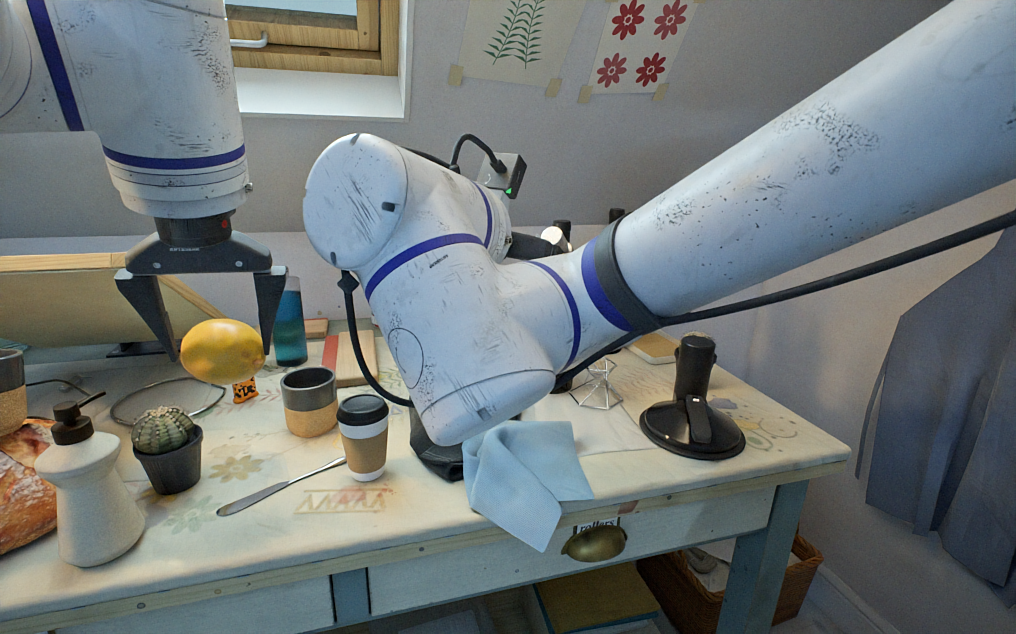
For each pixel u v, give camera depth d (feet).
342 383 2.915
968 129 0.677
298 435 2.425
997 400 3.197
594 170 3.935
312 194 1.190
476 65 2.952
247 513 1.928
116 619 1.759
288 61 3.142
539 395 1.089
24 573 1.641
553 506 1.970
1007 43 0.629
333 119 3.067
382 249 1.105
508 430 2.335
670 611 4.661
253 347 1.727
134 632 1.795
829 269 4.555
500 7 2.687
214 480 2.110
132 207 1.284
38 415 2.567
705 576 4.465
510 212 4.172
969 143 0.685
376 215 1.085
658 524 2.379
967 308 3.394
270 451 2.316
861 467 4.381
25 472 1.737
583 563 2.322
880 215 0.805
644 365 3.328
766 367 5.359
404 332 1.074
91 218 3.369
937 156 0.711
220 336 1.680
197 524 1.867
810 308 4.778
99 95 1.066
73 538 1.616
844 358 4.469
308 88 3.129
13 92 0.817
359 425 1.980
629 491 2.119
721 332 5.373
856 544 4.476
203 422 2.541
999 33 0.635
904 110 0.715
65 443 1.567
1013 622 3.389
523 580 2.249
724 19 3.020
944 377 3.570
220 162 1.284
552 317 1.174
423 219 1.125
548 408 2.749
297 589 1.929
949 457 3.546
